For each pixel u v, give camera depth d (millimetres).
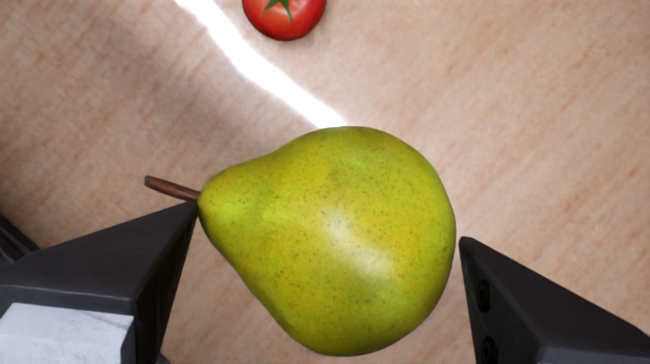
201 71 405
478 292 141
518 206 416
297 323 145
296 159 149
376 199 138
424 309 149
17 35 402
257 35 402
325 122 409
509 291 127
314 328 143
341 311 139
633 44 404
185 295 423
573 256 420
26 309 101
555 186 415
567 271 422
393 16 401
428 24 402
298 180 144
